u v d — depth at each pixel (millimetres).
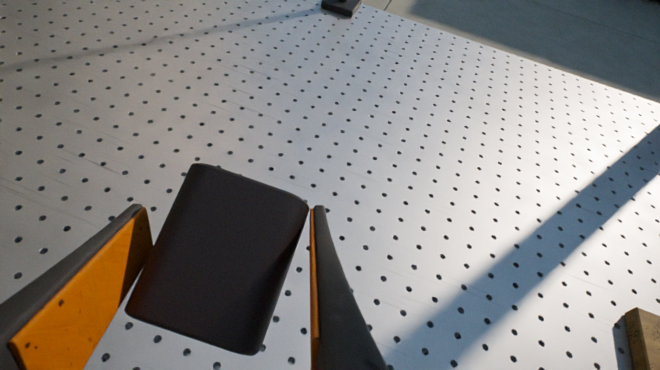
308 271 352
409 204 425
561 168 511
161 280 100
